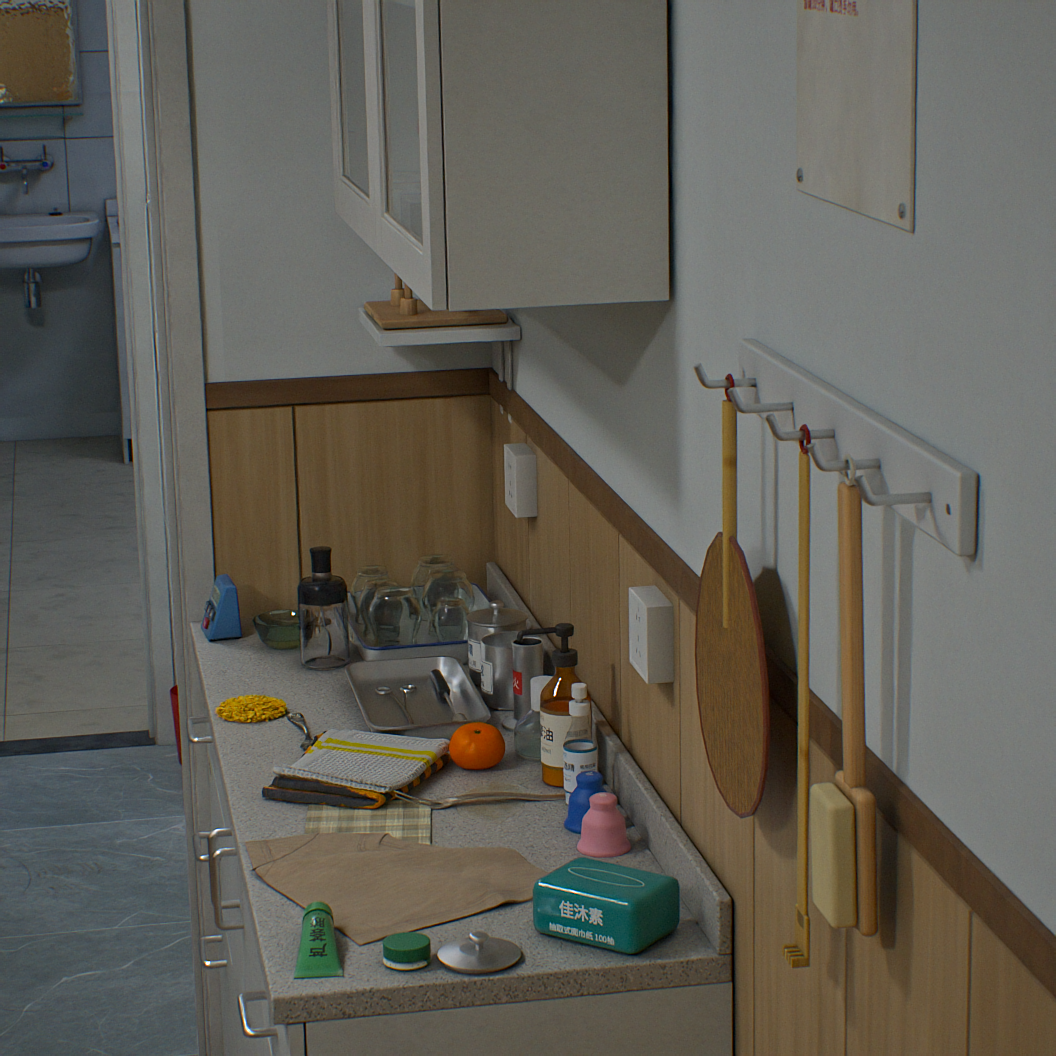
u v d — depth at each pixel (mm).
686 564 2725
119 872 5252
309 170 3778
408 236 2828
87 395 9546
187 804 4030
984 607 1839
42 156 9301
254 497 3874
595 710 3206
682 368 2692
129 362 5874
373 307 3735
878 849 2112
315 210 3793
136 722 6213
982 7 1766
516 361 3681
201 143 3742
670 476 2778
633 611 2850
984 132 1777
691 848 2736
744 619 2338
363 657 3633
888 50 1954
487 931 2687
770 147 2309
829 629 2224
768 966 2487
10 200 9328
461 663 3522
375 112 3011
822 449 2154
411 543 3933
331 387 3853
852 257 2091
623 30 2625
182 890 5148
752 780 2350
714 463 2584
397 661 3546
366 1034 2564
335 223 3803
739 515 2500
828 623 2226
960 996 1933
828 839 2047
